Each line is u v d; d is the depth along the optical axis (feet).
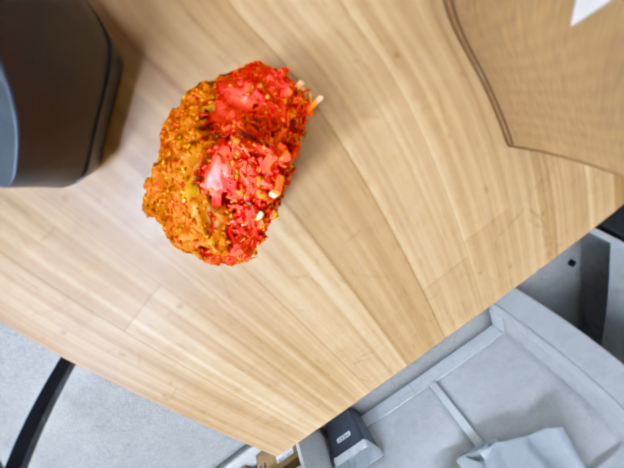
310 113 0.275
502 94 0.328
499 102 0.351
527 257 0.637
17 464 1.199
